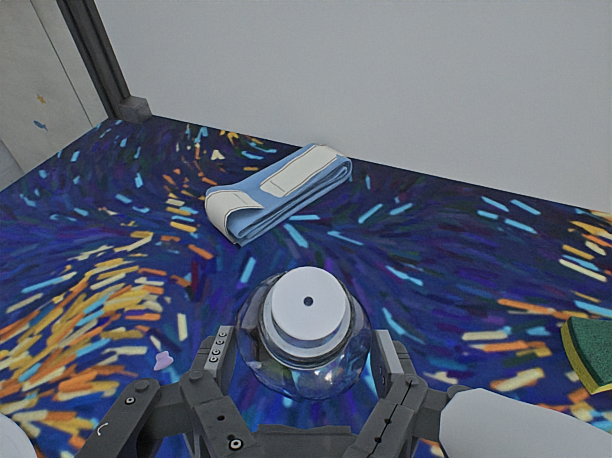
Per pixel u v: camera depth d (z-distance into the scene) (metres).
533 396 0.384
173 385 0.158
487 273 0.487
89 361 0.431
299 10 0.535
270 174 0.596
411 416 0.133
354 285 0.484
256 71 0.627
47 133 1.131
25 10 0.837
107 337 0.450
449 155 0.587
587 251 0.504
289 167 0.598
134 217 0.587
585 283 0.471
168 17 0.626
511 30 0.451
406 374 0.162
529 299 0.459
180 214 0.587
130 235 0.561
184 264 0.520
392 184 0.611
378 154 0.637
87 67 0.720
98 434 0.127
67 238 0.563
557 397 0.382
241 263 0.516
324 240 0.538
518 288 0.470
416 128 0.580
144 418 0.138
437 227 0.544
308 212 0.577
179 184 0.636
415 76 0.530
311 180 0.571
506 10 0.441
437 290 0.473
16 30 0.892
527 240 0.521
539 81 0.474
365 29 0.516
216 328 0.452
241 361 0.423
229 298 0.479
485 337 0.429
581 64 0.446
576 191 0.545
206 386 0.151
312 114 0.638
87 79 0.900
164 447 0.368
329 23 0.530
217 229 0.562
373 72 0.550
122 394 0.145
